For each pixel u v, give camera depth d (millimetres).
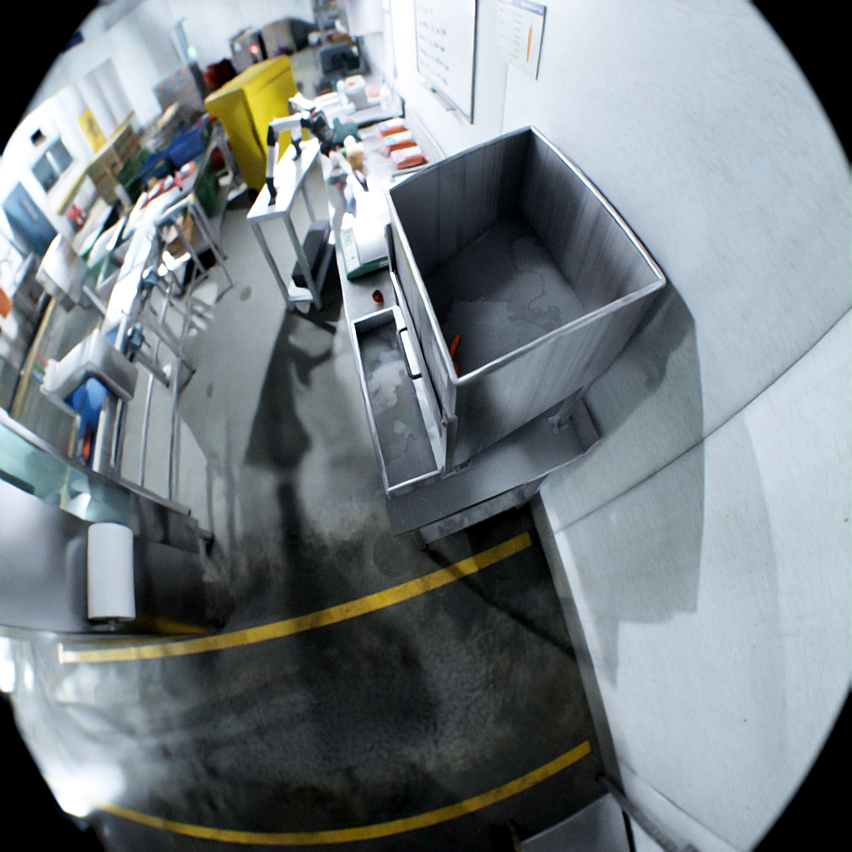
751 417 417
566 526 1414
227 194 3056
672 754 694
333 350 2354
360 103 2265
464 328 1017
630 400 803
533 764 1334
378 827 1228
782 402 340
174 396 2036
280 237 2940
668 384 641
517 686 1515
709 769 502
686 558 656
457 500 1015
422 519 999
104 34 3571
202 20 5334
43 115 2481
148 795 1134
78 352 1145
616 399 868
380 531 1872
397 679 1566
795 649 299
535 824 1184
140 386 2396
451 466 916
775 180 243
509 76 824
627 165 554
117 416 2295
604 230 640
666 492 714
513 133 763
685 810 573
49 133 2847
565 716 1421
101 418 1241
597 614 1226
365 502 1938
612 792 1050
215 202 3026
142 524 1206
